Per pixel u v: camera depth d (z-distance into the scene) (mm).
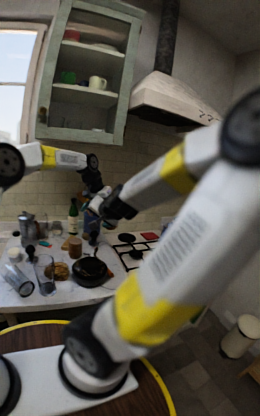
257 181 111
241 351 919
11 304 462
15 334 353
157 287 159
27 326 392
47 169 454
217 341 1163
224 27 790
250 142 116
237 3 513
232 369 881
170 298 145
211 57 1034
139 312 164
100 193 659
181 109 650
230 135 140
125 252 930
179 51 928
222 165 149
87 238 965
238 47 972
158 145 1145
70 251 775
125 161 1091
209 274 134
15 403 161
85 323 228
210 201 146
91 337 204
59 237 960
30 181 888
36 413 160
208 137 187
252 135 116
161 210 1361
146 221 1337
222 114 1284
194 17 780
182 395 729
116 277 722
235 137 132
